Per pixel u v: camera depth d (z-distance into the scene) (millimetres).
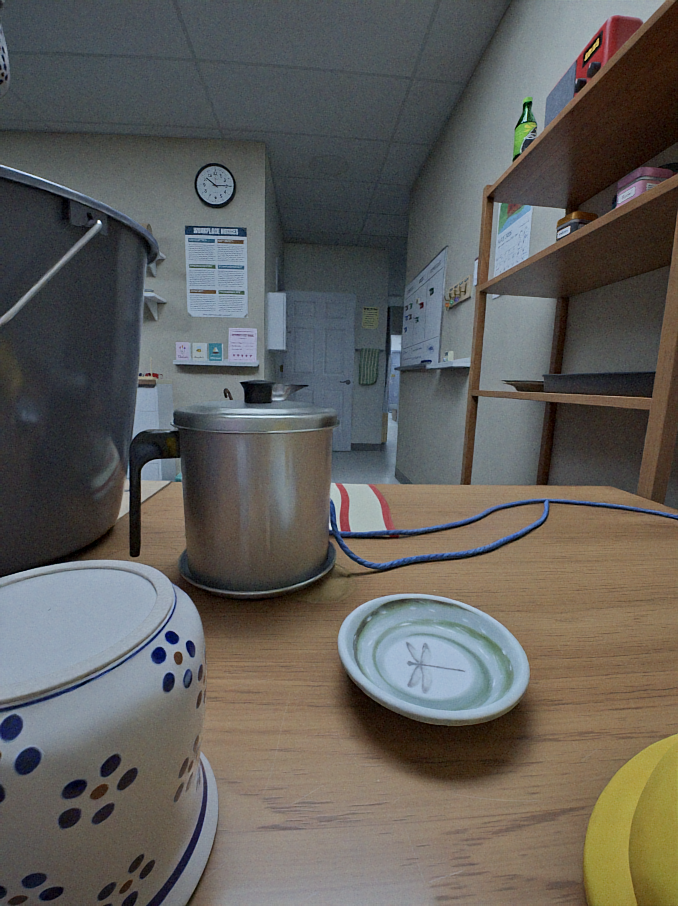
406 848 127
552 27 1357
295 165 3100
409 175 3199
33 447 268
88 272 273
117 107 2427
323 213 3996
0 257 226
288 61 2052
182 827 114
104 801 85
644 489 619
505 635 208
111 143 2716
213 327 2995
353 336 4980
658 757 127
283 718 178
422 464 2985
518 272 1036
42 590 122
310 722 177
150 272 2890
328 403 5095
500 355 1772
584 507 521
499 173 1784
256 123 2588
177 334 2983
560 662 220
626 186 777
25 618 108
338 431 5182
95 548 350
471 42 1888
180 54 2009
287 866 121
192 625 119
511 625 255
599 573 331
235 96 2330
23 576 128
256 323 3015
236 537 267
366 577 315
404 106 2377
